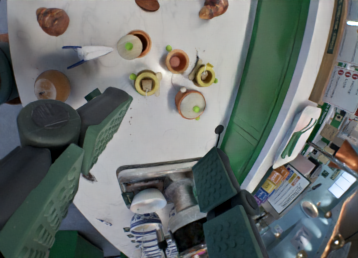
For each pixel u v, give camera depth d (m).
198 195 0.068
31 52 0.154
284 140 0.286
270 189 0.357
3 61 0.214
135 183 0.407
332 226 3.145
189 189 0.454
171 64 0.287
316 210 5.471
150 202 0.439
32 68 0.170
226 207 0.054
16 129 0.697
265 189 0.373
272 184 0.352
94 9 0.175
